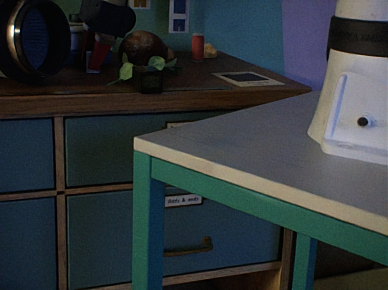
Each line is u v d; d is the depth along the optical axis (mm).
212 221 1066
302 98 920
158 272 732
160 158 661
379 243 503
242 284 1337
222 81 1056
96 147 949
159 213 707
